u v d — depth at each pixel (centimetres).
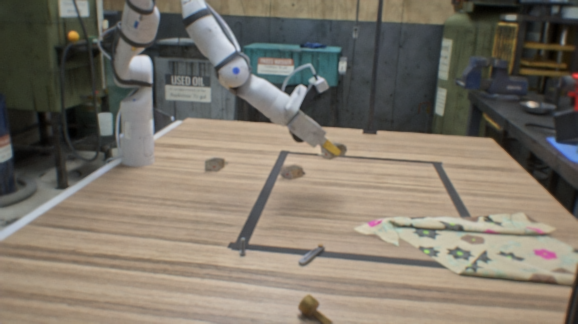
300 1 449.8
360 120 473.7
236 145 176.5
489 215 120.5
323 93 471.1
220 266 94.5
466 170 158.5
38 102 332.7
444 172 155.6
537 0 278.5
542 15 288.0
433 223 114.0
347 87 466.4
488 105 235.4
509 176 154.3
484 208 127.9
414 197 133.7
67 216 113.3
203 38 113.7
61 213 114.8
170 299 83.2
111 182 135.7
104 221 111.6
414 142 190.2
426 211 124.5
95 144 356.5
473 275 94.7
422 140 193.6
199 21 112.8
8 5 316.0
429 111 431.7
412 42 446.8
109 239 103.3
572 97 163.5
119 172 143.9
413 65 452.5
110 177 139.6
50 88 328.6
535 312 83.4
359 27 441.5
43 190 345.5
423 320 80.2
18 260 93.4
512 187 144.4
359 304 84.0
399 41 449.6
